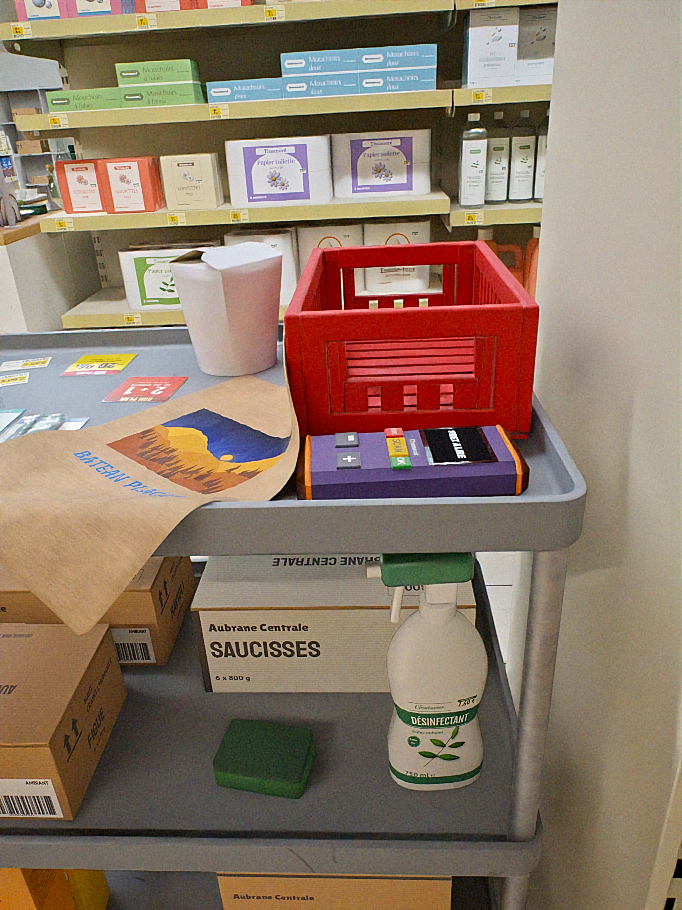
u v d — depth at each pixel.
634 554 0.556
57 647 0.763
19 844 0.650
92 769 0.739
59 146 9.328
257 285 0.750
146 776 0.736
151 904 0.972
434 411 0.578
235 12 1.964
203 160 2.177
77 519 0.473
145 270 2.355
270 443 0.614
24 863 0.662
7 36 2.017
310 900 0.728
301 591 0.797
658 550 0.508
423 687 0.634
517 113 2.448
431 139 2.257
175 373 0.803
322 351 0.558
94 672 0.750
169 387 0.759
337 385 0.574
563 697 0.791
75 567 0.465
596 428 0.647
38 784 0.671
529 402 0.569
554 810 0.847
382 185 2.290
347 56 2.031
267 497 0.517
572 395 0.724
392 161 2.264
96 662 0.756
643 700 0.544
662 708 0.507
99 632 0.782
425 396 0.574
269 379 0.768
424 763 0.679
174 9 1.999
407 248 0.798
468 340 0.825
